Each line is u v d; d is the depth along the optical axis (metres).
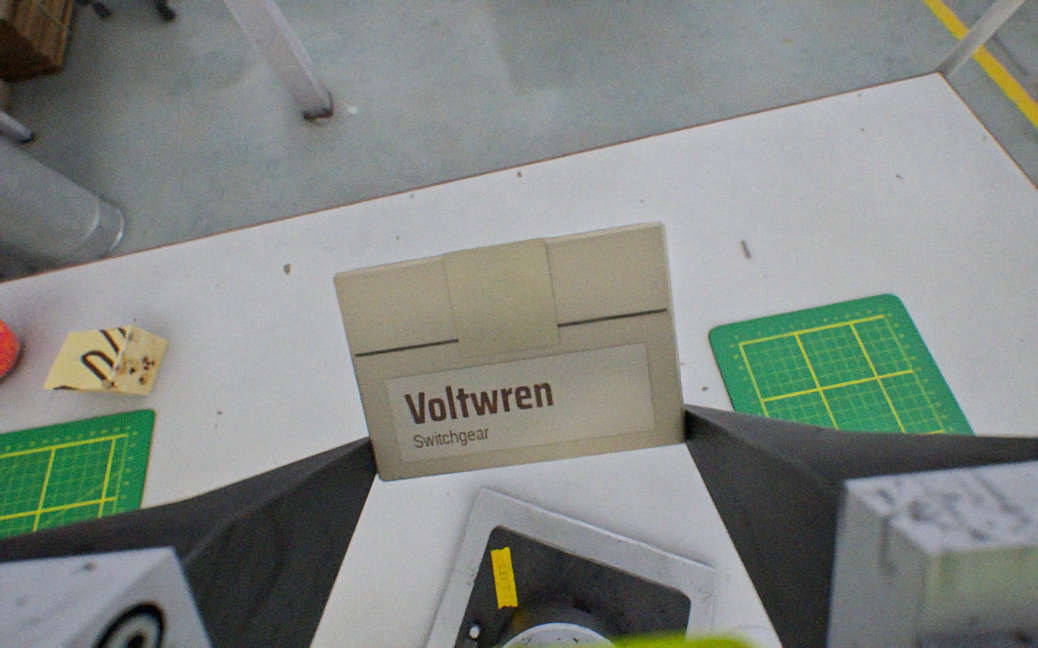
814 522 0.055
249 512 0.062
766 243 0.392
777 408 0.335
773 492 0.064
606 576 0.278
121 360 0.338
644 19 1.618
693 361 0.354
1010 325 0.356
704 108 1.448
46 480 0.335
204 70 1.600
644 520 0.312
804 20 1.586
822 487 0.052
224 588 0.056
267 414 0.350
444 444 0.103
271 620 0.064
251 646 0.060
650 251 0.094
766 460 0.065
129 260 0.409
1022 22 1.543
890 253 0.384
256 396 0.356
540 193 0.420
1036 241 0.383
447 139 1.438
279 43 1.247
